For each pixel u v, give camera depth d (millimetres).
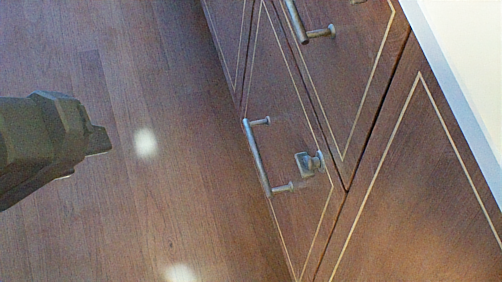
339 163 1044
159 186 1621
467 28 681
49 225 1557
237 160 1668
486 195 685
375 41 853
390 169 881
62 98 569
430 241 815
